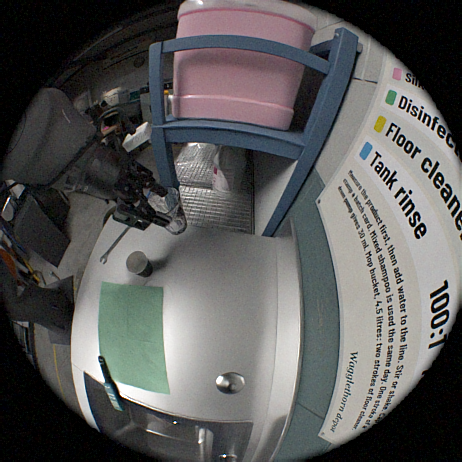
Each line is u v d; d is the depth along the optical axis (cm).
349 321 12.2
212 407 17.0
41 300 15.9
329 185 21.4
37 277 63.6
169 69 150.7
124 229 40.7
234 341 28.4
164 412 13.2
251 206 72.1
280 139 23.2
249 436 9.8
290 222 35.7
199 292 34.2
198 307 32.1
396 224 8.4
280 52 9.7
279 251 40.3
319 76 18.2
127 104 201.9
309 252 27.5
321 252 23.4
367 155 11.9
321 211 23.7
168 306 31.0
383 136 8.3
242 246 42.8
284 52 9.5
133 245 38.3
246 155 108.7
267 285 37.1
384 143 8.5
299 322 22.6
